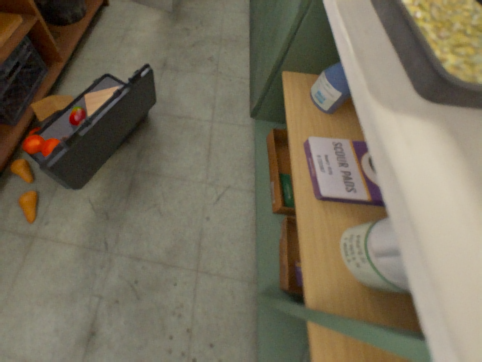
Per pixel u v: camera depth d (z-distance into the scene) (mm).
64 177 850
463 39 385
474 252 252
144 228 1022
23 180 1145
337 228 600
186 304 878
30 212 1031
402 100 364
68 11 1558
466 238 259
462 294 232
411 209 276
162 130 1291
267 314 777
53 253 974
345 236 574
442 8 424
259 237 902
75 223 1036
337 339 486
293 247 879
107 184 1130
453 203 280
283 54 858
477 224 267
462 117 346
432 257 250
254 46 1344
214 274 928
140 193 1105
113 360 798
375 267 475
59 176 822
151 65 1566
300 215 618
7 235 1012
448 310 226
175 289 903
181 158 1199
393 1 410
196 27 1782
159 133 1281
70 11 1567
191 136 1268
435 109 354
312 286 535
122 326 846
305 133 752
